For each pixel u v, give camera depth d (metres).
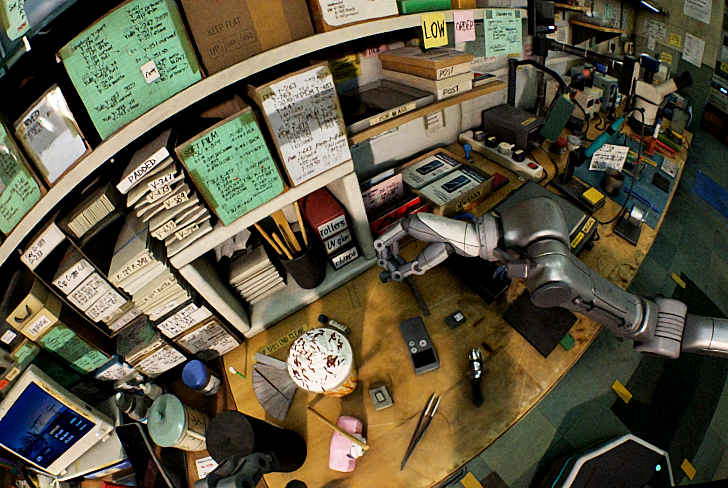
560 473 0.600
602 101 0.807
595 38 0.923
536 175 0.663
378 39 0.554
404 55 0.497
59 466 0.237
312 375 0.329
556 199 0.528
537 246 0.302
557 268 0.274
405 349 0.465
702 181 1.399
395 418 0.389
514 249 0.332
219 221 0.383
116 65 0.187
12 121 0.135
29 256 0.219
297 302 0.544
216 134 0.294
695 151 1.686
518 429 0.876
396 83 0.551
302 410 0.421
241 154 0.326
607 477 0.474
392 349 0.470
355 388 0.434
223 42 0.247
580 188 0.610
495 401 0.372
